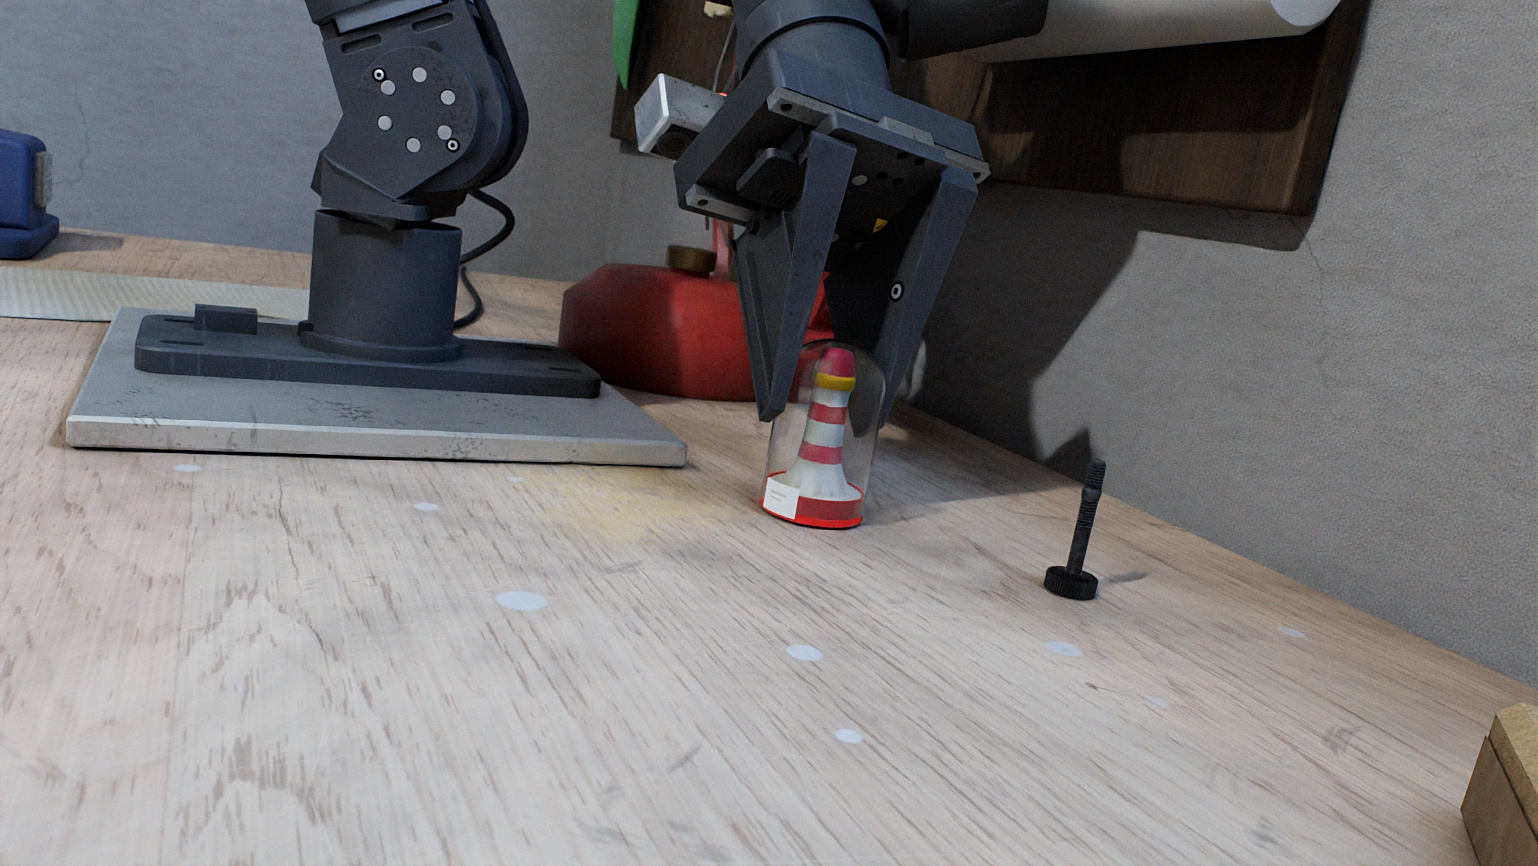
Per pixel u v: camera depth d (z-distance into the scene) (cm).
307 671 24.5
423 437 40.9
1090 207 58.9
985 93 64.1
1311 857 23.6
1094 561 42.5
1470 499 40.5
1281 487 47.6
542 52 123.0
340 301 46.6
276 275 80.2
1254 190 47.1
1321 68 44.6
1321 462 46.0
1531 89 39.3
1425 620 41.8
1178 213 53.4
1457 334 41.2
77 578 27.2
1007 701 28.8
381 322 46.8
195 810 19.2
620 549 35.4
